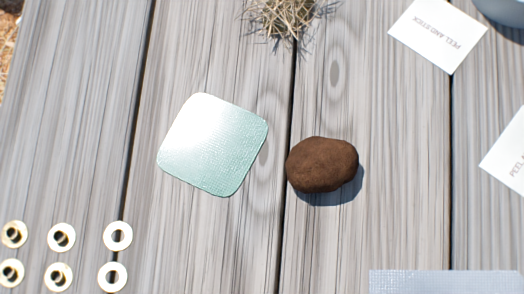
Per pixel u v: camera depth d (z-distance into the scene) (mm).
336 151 608
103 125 682
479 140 631
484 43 661
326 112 658
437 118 643
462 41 663
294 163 613
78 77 703
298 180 614
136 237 641
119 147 672
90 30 720
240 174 647
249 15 702
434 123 641
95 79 700
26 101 702
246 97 673
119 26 717
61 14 731
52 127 688
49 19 731
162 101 683
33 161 679
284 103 666
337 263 611
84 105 692
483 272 590
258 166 649
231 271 620
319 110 659
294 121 659
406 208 619
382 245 611
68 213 657
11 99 705
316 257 615
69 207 658
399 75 661
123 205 663
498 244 598
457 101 646
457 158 628
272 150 652
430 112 645
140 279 627
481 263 595
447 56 660
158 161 661
